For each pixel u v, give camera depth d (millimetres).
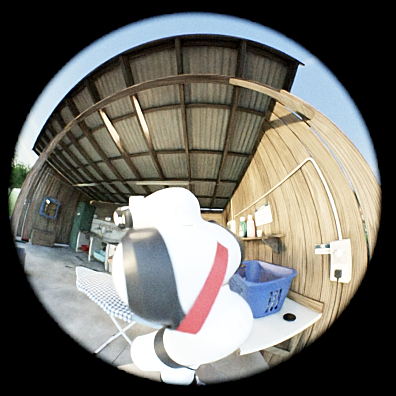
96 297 275
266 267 620
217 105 858
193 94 790
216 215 2963
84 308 403
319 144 274
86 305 471
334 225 209
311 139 321
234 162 1655
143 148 1478
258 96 687
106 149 1411
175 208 153
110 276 599
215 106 872
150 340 80
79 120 589
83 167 1630
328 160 239
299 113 340
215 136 1270
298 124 385
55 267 649
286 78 352
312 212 367
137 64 409
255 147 1081
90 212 2882
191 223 151
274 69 345
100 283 431
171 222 150
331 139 188
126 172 2008
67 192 2099
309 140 338
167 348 55
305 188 429
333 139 176
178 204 156
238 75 474
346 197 153
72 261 1273
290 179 578
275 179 758
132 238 72
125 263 55
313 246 316
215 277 80
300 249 409
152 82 491
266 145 844
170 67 504
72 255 1537
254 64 379
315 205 348
